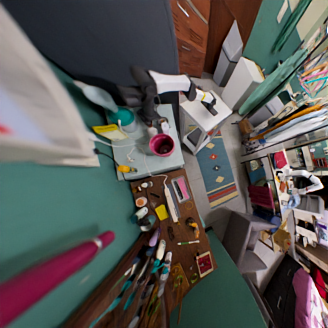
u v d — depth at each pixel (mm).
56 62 333
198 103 704
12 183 206
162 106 565
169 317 490
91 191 287
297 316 1531
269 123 1687
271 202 1259
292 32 1599
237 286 538
